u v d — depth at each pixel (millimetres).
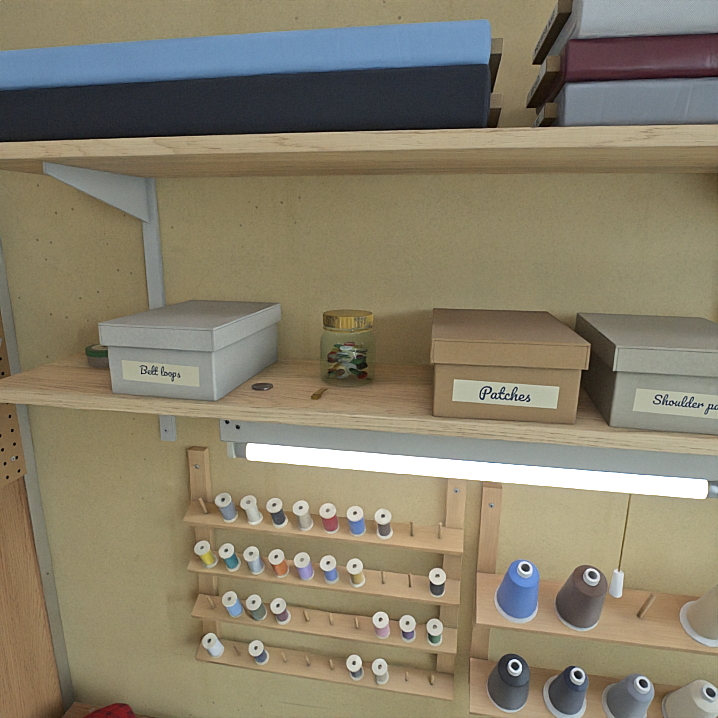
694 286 715
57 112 575
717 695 734
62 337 915
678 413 529
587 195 712
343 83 509
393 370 762
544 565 855
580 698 781
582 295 744
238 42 526
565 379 543
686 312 725
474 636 888
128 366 631
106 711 986
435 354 552
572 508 823
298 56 519
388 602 925
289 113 526
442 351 550
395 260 780
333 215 780
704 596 736
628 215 709
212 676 1042
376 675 892
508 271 755
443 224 755
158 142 546
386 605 928
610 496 807
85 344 910
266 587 965
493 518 829
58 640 1066
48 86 579
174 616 1022
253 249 815
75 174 655
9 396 658
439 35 492
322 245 794
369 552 908
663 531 805
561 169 651
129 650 1066
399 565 903
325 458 676
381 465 664
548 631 779
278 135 522
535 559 855
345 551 916
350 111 514
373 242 779
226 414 608
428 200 751
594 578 739
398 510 878
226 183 798
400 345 810
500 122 710
